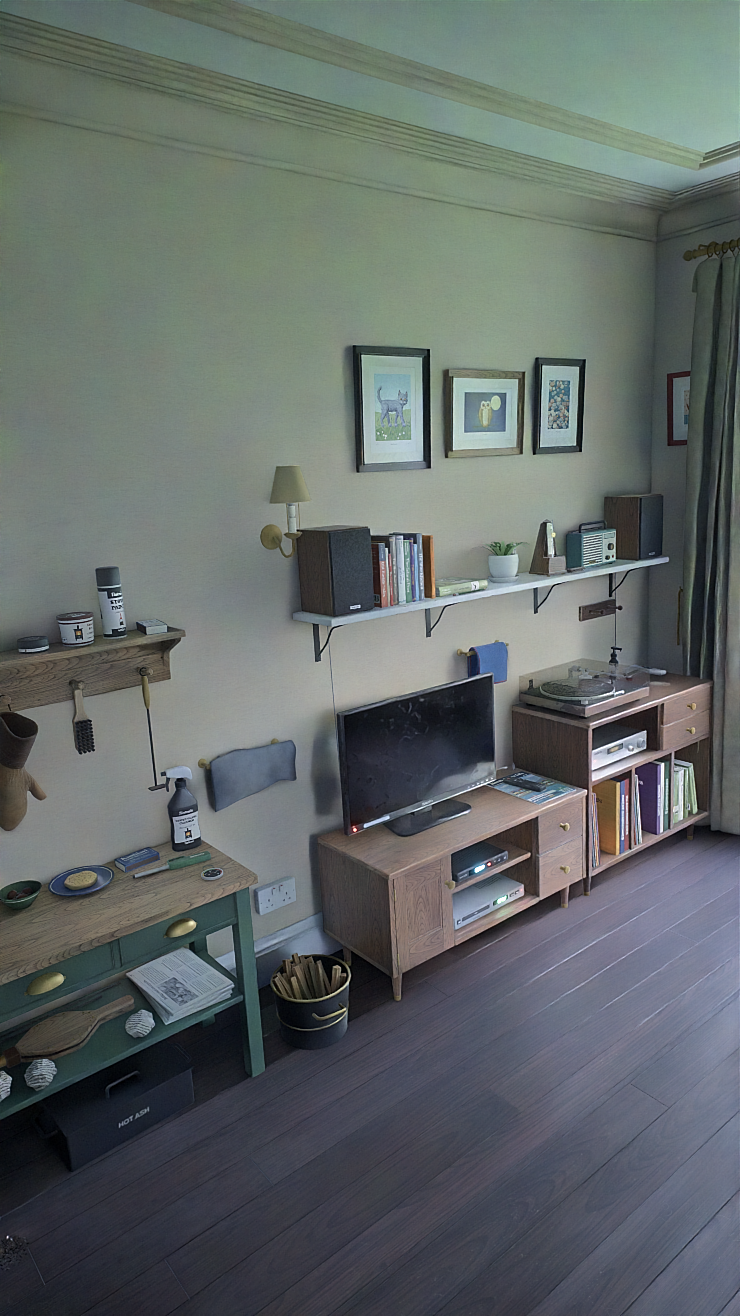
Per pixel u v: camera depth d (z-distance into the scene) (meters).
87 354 2.380
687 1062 2.552
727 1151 2.232
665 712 3.615
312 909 3.147
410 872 2.791
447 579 3.270
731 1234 2.004
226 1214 2.122
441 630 3.370
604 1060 2.575
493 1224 2.054
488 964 3.085
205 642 2.724
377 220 2.923
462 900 3.140
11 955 2.123
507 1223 2.055
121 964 2.262
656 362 3.979
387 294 2.990
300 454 2.853
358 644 3.116
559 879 3.304
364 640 3.132
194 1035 2.789
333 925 3.047
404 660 3.268
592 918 3.354
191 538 2.646
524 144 2.886
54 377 2.333
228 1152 2.309
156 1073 2.455
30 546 2.351
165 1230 2.090
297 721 2.991
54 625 2.420
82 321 2.360
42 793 2.398
